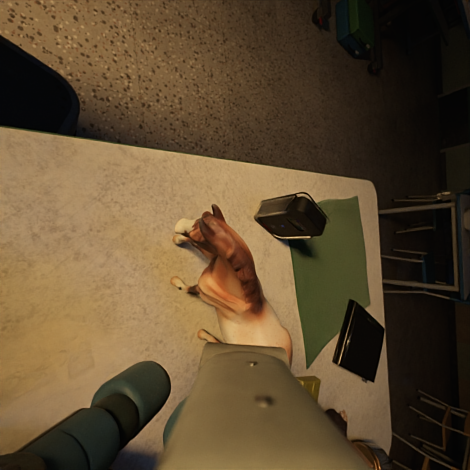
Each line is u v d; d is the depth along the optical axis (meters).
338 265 0.498
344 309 0.512
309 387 0.398
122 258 0.227
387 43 2.517
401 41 2.842
